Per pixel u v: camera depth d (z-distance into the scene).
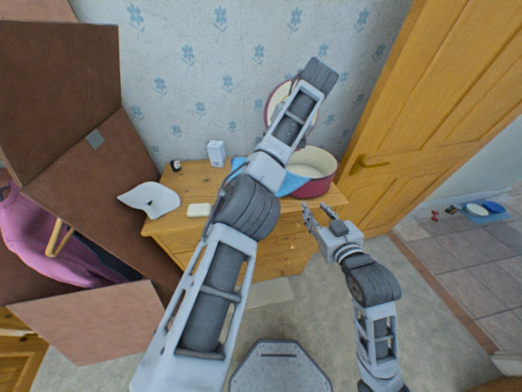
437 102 0.604
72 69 0.336
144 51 0.558
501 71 0.574
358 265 0.341
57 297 0.602
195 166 0.825
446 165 0.944
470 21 0.437
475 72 0.554
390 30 0.642
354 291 0.323
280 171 0.281
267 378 0.758
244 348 1.020
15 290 0.612
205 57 0.598
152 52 0.564
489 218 1.728
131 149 0.623
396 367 0.335
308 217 0.463
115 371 0.950
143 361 0.162
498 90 0.639
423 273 1.338
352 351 1.011
